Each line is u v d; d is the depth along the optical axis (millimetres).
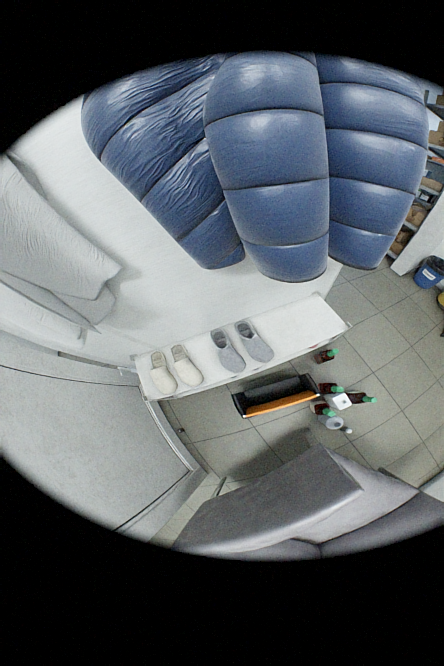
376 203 187
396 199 171
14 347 206
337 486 197
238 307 736
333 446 694
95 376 529
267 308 866
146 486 234
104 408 455
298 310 873
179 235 241
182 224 218
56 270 184
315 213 170
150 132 76
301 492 222
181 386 649
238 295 654
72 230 166
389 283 1399
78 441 217
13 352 195
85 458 176
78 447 195
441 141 358
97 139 55
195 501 389
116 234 250
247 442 727
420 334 1103
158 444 541
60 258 185
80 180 119
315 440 567
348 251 278
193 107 65
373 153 123
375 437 700
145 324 554
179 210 193
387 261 1577
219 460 640
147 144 89
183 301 544
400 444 636
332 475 256
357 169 154
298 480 294
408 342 1072
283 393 913
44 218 111
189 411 832
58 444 142
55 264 179
